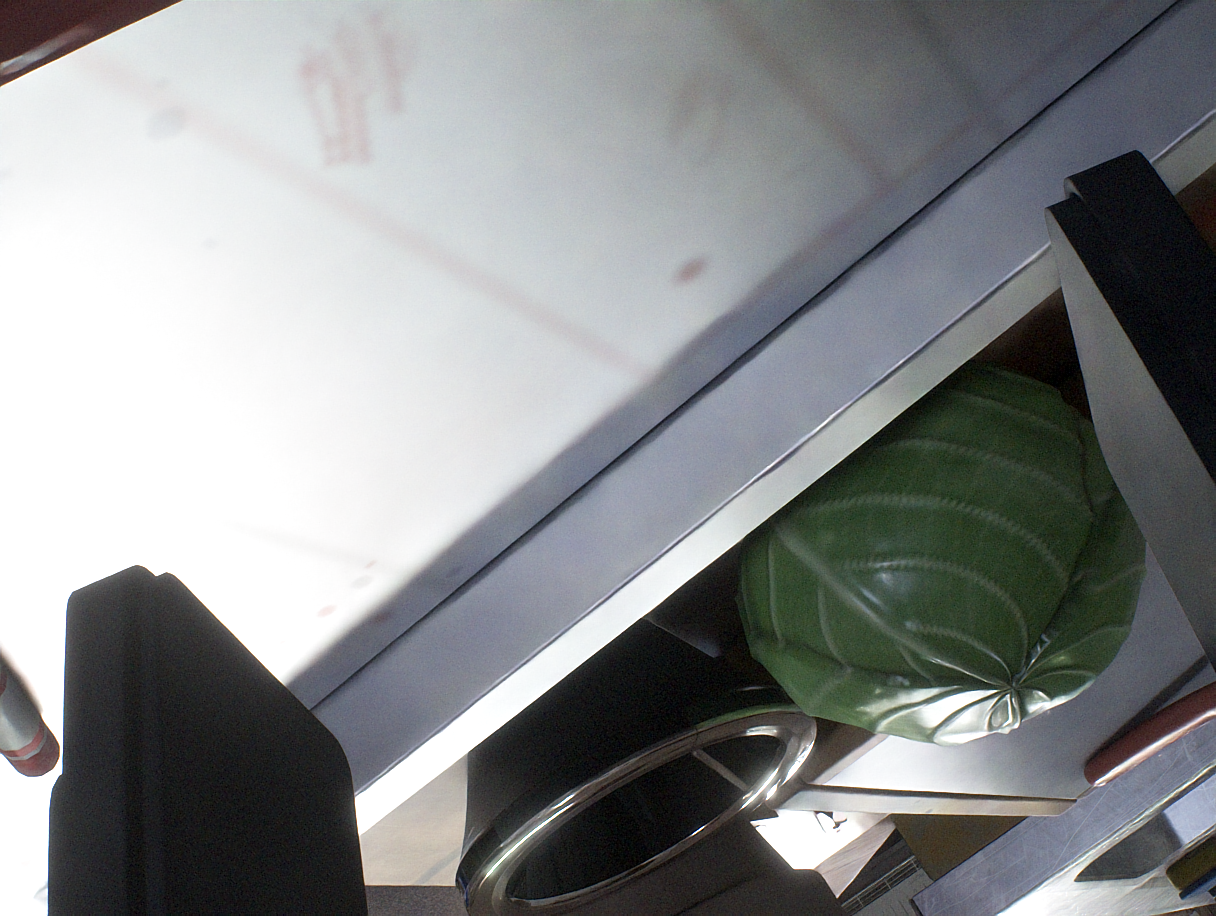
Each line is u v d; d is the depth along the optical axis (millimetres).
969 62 313
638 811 539
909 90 310
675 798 539
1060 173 338
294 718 130
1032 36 316
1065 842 1097
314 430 304
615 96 270
